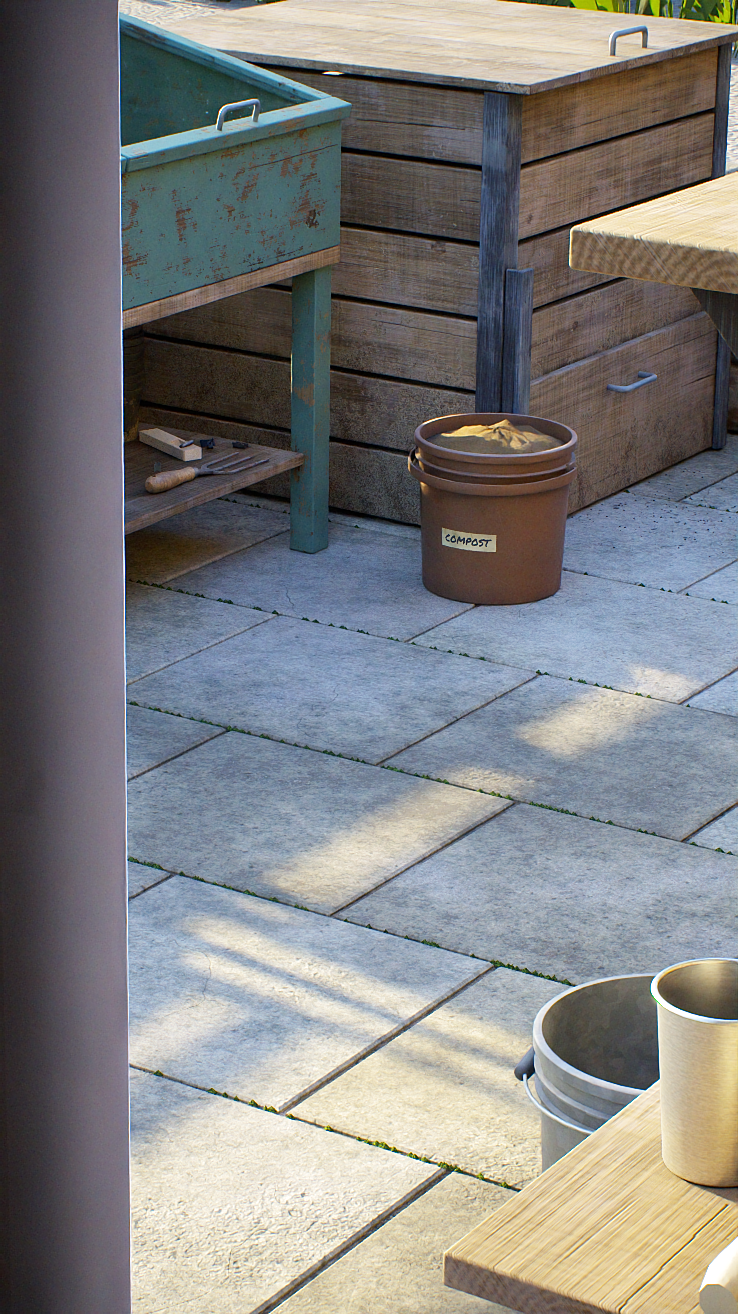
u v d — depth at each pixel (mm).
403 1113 3589
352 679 4950
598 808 4463
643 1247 1773
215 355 5838
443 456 5235
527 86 5312
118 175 295
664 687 4940
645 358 5916
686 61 5880
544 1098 3167
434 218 5498
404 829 4380
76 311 295
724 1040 1798
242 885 4189
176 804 4453
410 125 5473
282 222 5257
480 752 4662
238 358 5811
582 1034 3294
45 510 300
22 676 306
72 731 309
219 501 5857
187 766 4591
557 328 5659
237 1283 3233
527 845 4332
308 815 4422
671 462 6094
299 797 4485
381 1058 3718
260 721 4768
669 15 11204
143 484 5311
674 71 5847
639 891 4190
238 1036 3767
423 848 4317
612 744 4701
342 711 4814
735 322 1575
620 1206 1817
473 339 5521
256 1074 3675
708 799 4502
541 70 5453
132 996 3865
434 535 5314
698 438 6175
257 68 5399
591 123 5618
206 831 4362
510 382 5504
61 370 296
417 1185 3432
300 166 5270
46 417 297
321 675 4965
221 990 3884
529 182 5472
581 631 5186
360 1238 3336
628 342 5867
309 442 5495
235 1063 3700
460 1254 1763
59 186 291
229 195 5113
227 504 5839
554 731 4749
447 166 5463
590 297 5741
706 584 5432
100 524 304
